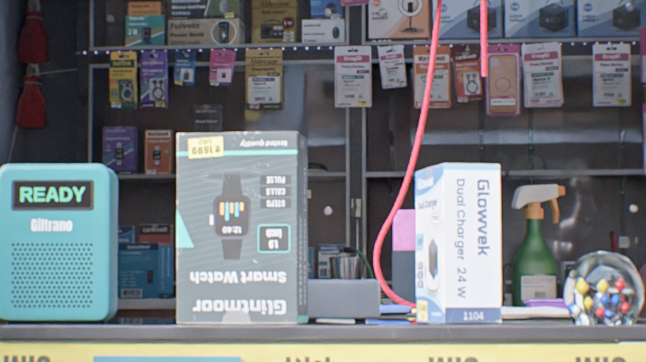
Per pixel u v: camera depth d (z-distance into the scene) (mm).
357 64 4550
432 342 1130
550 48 4481
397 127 4747
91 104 4632
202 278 1208
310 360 1137
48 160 4861
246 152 1210
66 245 1211
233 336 1138
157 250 4401
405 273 2110
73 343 1156
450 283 1152
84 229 1212
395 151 4743
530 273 2949
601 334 1112
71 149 4856
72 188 1214
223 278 1206
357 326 1130
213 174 1213
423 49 4517
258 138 1210
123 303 4265
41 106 4723
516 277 2956
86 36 4649
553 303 2371
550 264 2962
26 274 1210
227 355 1143
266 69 4561
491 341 1126
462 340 1129
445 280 1151
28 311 1208
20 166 1216
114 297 1236
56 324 1186
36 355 1157
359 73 4549
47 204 1213
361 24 4568
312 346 1137
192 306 1208
